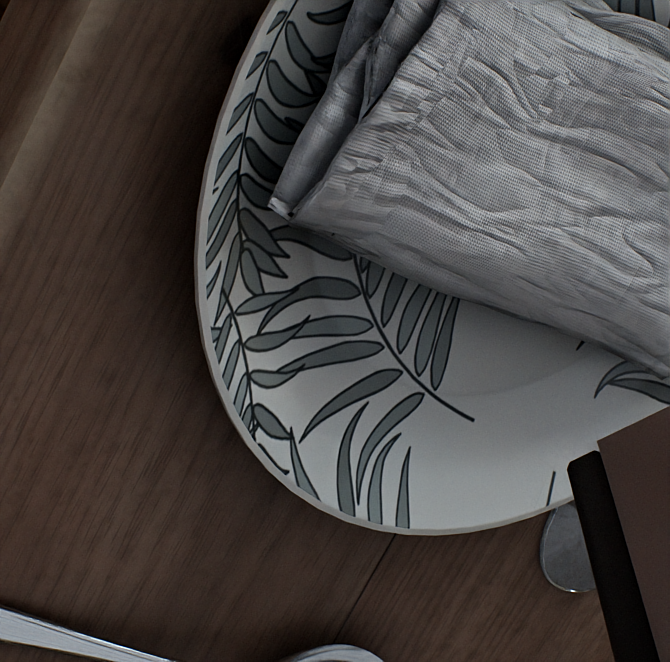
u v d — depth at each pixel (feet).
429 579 2.105
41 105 1.522
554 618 2.280
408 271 1.745
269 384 1.738
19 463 1.694
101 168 1.580
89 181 1.580
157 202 1.631
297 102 1.611
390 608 2.093
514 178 1.735
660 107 1.793
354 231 1.684
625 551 0.259
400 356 1.860
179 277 1.687
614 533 0.264
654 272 1.905
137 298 1.673
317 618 2.034
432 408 1.918
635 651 0.235
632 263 1.880
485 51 1.619
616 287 1.885
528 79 1.678
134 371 1.714
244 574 1.934
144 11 1.524
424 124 1.632
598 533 0.267
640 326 1.947
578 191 1.798
